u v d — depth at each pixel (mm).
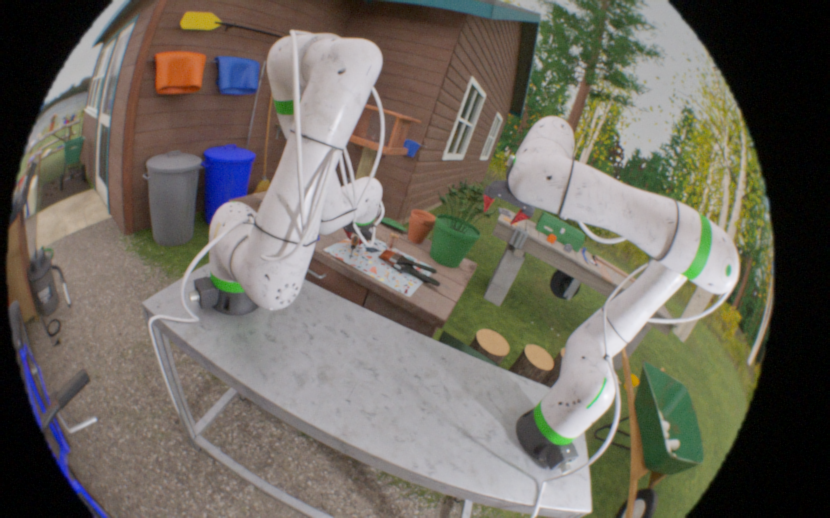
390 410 607
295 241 497
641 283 557
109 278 1540
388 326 847
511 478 514
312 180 469
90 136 2261
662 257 376
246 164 2425
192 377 1299
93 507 174
